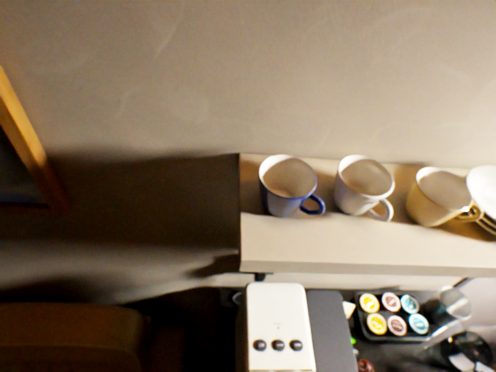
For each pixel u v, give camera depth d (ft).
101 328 2.975
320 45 1.344
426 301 3.194
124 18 1.239
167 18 1.244
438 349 2.905
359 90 1.515
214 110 1.580
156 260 2.729
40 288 3.097
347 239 1.502
